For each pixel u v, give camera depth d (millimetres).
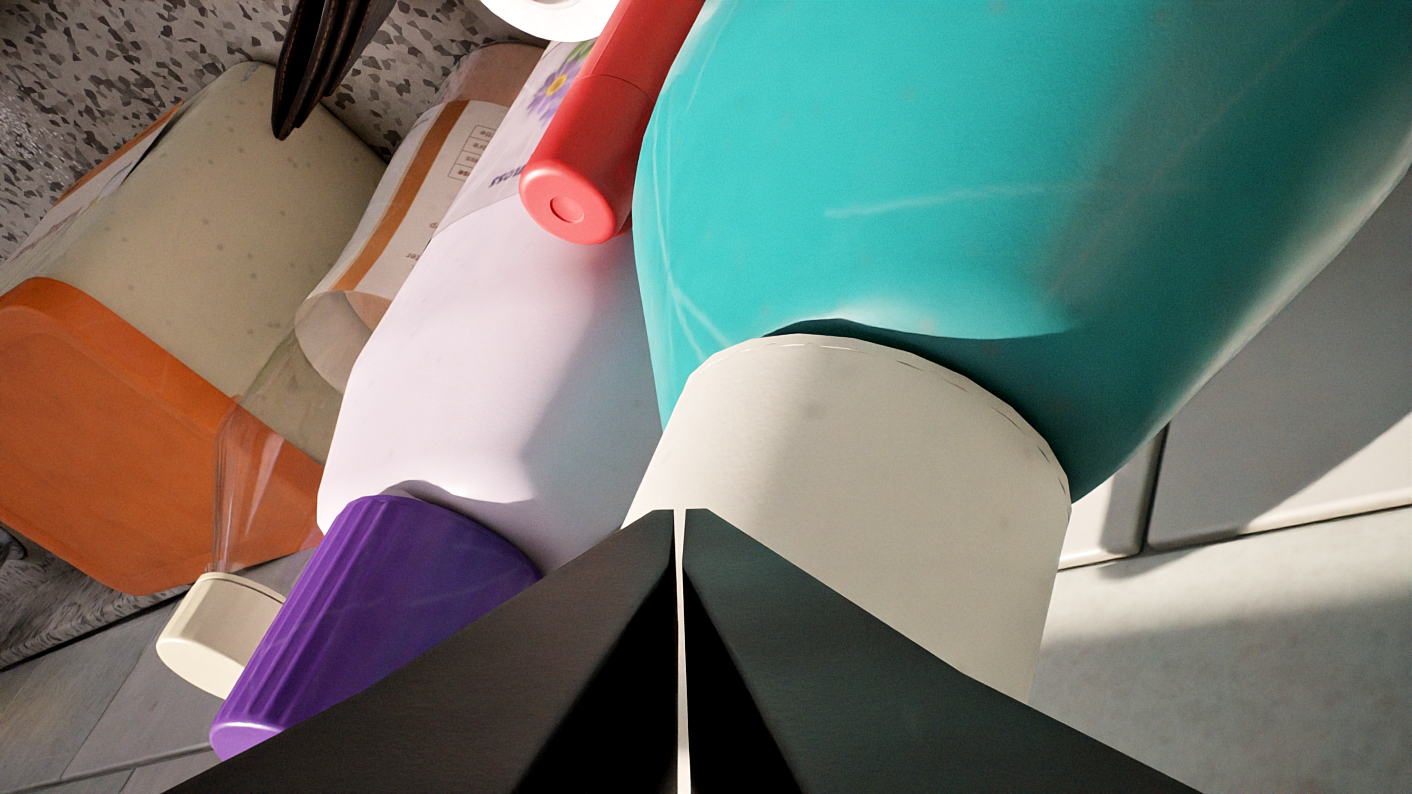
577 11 327
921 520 131
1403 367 248
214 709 601
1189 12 137
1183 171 137
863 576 127
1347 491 240
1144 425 146
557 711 62
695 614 82
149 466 480
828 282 146
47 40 532
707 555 88
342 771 56
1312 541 238
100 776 659
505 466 254
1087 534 277
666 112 187
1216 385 277
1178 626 247
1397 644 216
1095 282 136
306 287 478
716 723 77
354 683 240
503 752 57
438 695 64
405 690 65
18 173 608
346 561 255
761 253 155
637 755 79
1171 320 140
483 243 300
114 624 882
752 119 164
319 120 498
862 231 144
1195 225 138
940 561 130
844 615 75
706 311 163
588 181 246
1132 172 137
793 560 127
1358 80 142
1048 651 265
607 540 93
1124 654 252
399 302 312
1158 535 264
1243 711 227
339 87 495
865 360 140
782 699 62
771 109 161
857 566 127
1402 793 202
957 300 138
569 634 73
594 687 67
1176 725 235
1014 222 137
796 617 75
